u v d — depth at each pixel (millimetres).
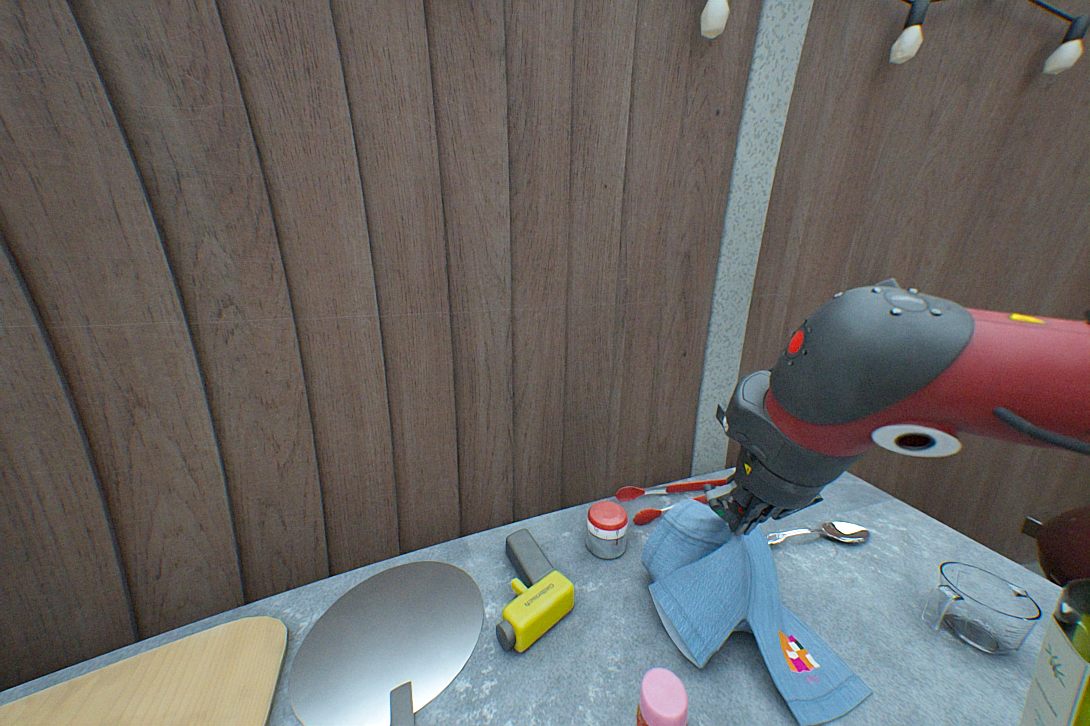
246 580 699
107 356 560
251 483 657
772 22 766
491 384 755
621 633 551
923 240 1099
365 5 556
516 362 768
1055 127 1127
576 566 643
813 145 888
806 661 536
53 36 482
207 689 501
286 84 547
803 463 382
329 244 603
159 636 564
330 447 685
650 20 693
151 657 539
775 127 829
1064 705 410
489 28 606
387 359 680
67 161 506
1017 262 1250
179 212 545
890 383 297
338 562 746
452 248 669
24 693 524
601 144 711
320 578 733
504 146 650
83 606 627
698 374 949
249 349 605
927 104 960
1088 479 1796
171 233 549
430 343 692
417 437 732
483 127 635
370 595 595
